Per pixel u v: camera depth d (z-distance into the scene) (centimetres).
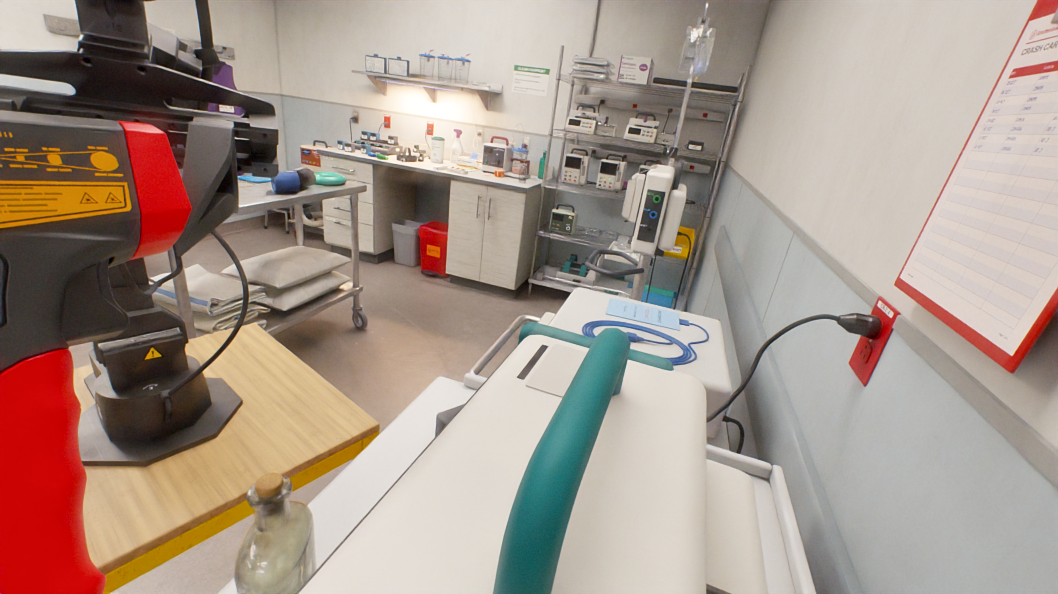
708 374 90.1
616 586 20.0
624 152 351.6
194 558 139.3
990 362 42.0
